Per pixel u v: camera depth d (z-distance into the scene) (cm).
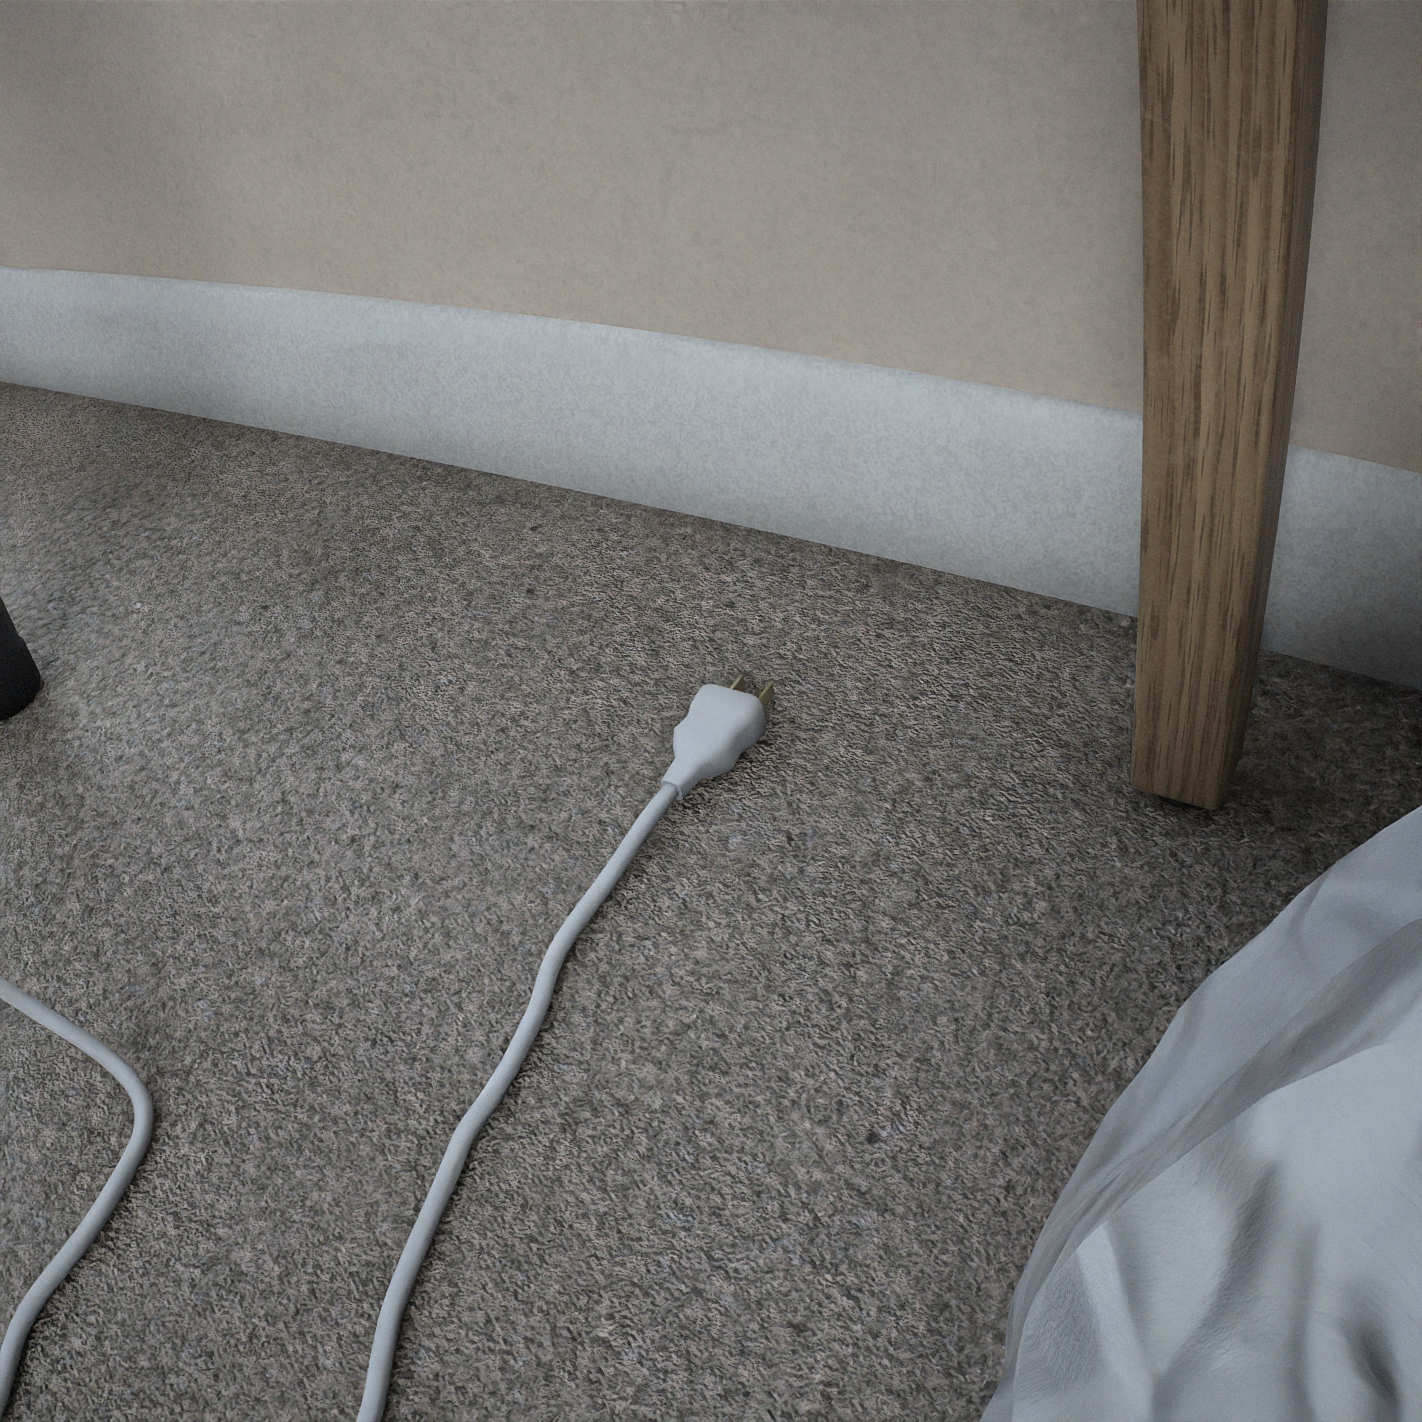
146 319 79.8
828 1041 43.8
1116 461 53.5
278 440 78.7
